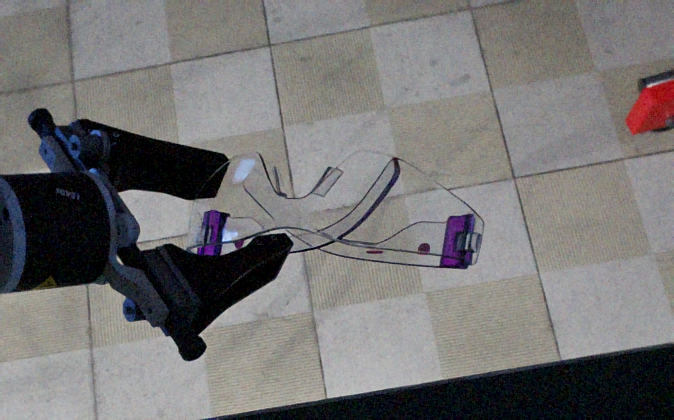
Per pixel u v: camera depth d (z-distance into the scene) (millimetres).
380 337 1604
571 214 1646
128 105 1820
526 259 1626
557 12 1792
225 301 619
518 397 695
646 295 1581
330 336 1614
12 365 1656
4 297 1704
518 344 1575
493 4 1814
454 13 1816
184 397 1603
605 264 1608
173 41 1861
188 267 589
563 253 1622
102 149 621
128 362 1636
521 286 1609
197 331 594
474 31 1797
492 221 1657
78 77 1855
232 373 1609
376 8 1838
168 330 575
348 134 1747
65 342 1661
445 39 1797
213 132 1779
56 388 1633
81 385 1630
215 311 610
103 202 578
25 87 1859
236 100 1798
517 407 692
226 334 1635
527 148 1699
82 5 1915
